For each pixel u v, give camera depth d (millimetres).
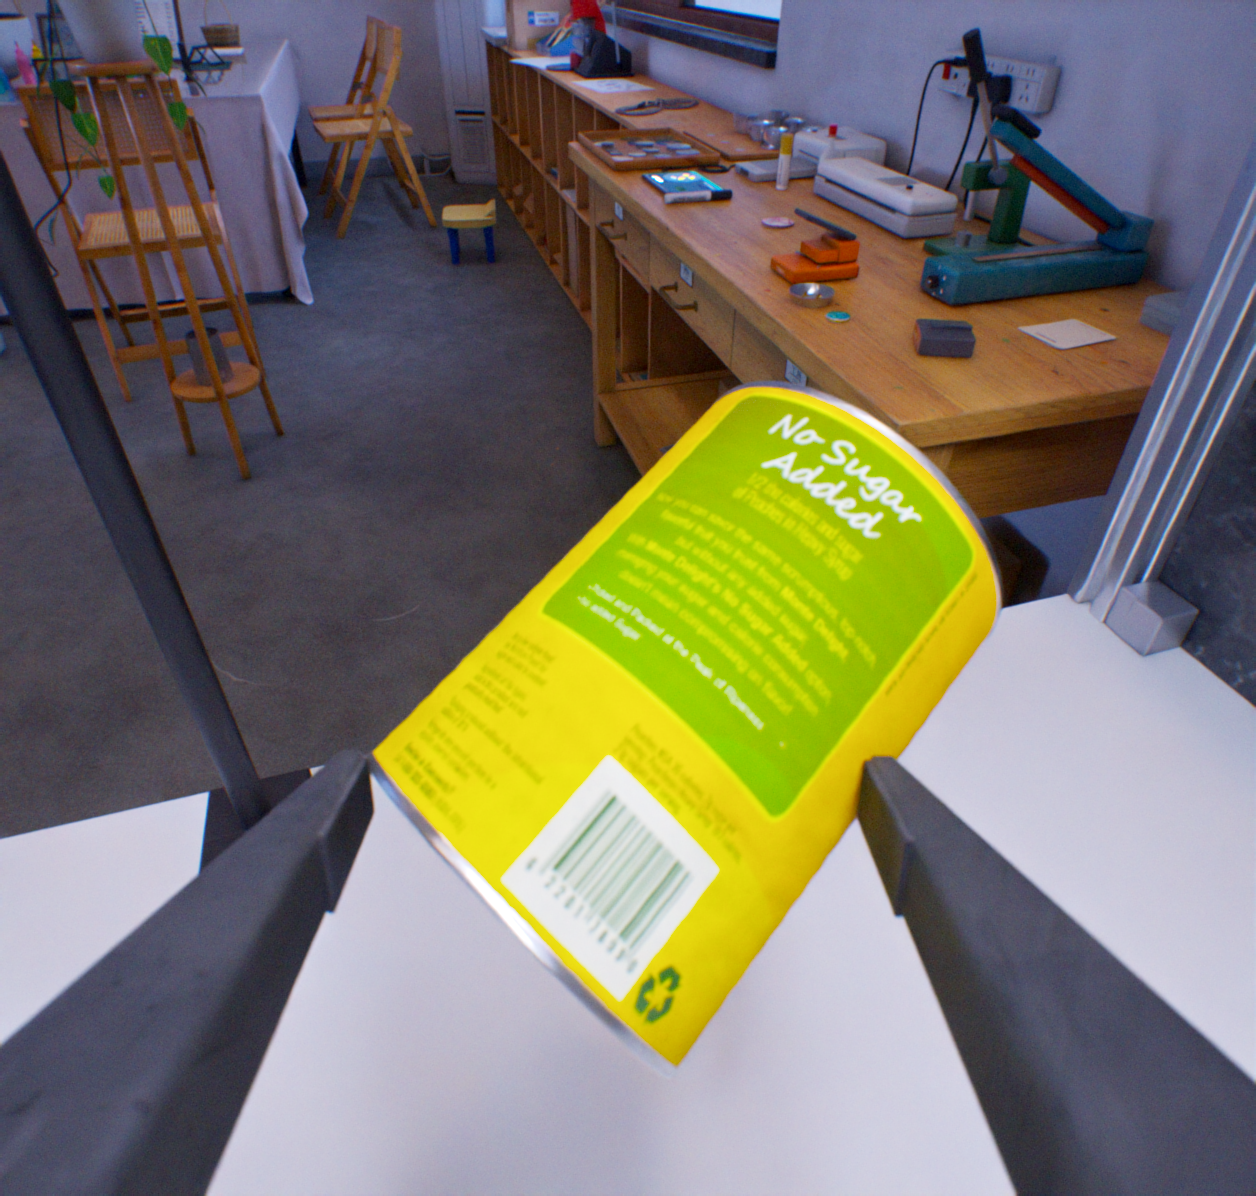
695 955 119
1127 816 491
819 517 135
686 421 2214
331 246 4089
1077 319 1062
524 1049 387
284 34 4763
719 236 1367
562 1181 346
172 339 3123
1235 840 478
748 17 2454
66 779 1473
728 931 123
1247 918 439
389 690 1650
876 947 427
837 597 131
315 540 2068
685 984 119
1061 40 1274
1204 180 1090
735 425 152
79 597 1886
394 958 422
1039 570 1506
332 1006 403
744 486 140
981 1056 91
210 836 466
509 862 113
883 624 134
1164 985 411
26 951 425
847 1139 358
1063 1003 86
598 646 128
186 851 472
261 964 95
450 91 4865
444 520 2140
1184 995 407
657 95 2715
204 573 1958
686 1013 121
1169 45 1107
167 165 3059
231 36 4466
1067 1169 74
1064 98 1286
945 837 113
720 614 128
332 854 116
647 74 3113
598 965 112
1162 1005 86
